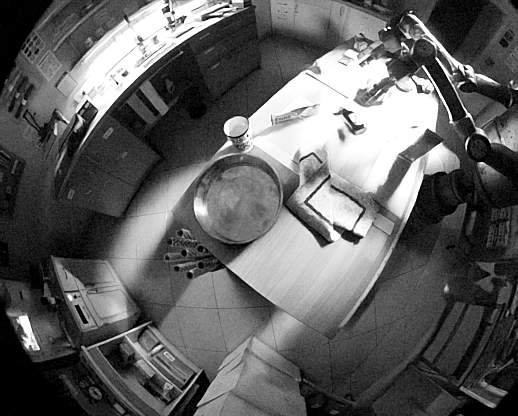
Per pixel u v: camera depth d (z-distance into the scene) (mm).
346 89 665
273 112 637
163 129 1732
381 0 1009
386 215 522
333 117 626
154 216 1454
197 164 1583
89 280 819
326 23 1614
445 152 1585
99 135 799
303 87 675
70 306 449
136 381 568
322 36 1846
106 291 922
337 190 542
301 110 573
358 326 1160
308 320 444
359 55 545
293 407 545
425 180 936
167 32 1023
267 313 1224
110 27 483
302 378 925
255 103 1765
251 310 1232
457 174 682
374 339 1108
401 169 565
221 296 1264
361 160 576
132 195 1413
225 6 1015
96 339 545
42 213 655
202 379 1002
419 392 541
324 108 640
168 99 1512
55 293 432
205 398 515
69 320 392
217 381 693
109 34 510
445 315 1079
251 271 489
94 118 740
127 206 1473
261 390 595
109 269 1168
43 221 678
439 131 1671
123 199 1321
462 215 1367
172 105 1816
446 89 328
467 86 360
